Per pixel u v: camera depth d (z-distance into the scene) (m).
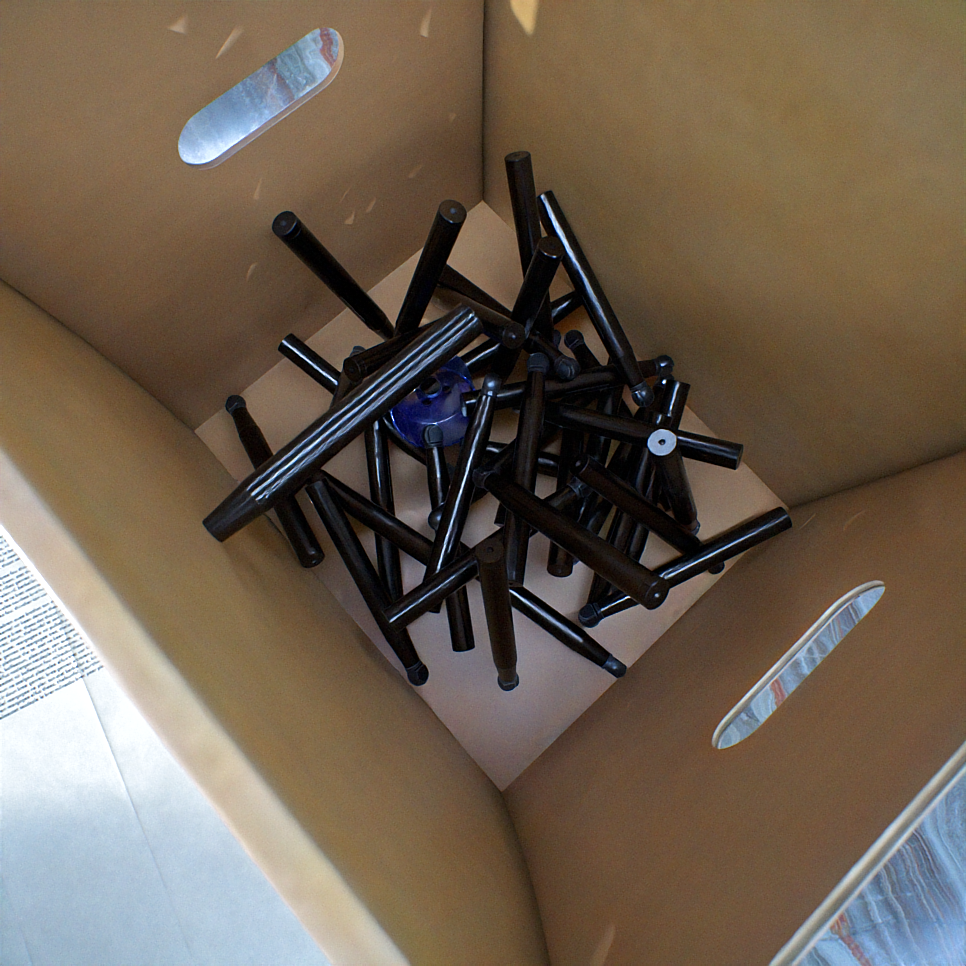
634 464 0.455
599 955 0.205
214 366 0.464
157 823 0.459
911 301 0.290
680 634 0.450
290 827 0.150
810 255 0.316
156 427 0.344
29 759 0.465
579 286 0.454
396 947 0.146
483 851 0.257
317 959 0.444
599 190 0.412
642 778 0.294
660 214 0.382
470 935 0.183
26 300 0.303
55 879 0.451
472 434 0.433
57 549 0.161
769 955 0.153
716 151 0.318
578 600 0.492
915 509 0.310
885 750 0.182
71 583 0.160
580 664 0.482
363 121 0.380
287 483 0.275
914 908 0.458
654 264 0.422
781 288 0.346
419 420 0.508
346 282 0.438
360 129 0.383
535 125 0.417
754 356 0.406
